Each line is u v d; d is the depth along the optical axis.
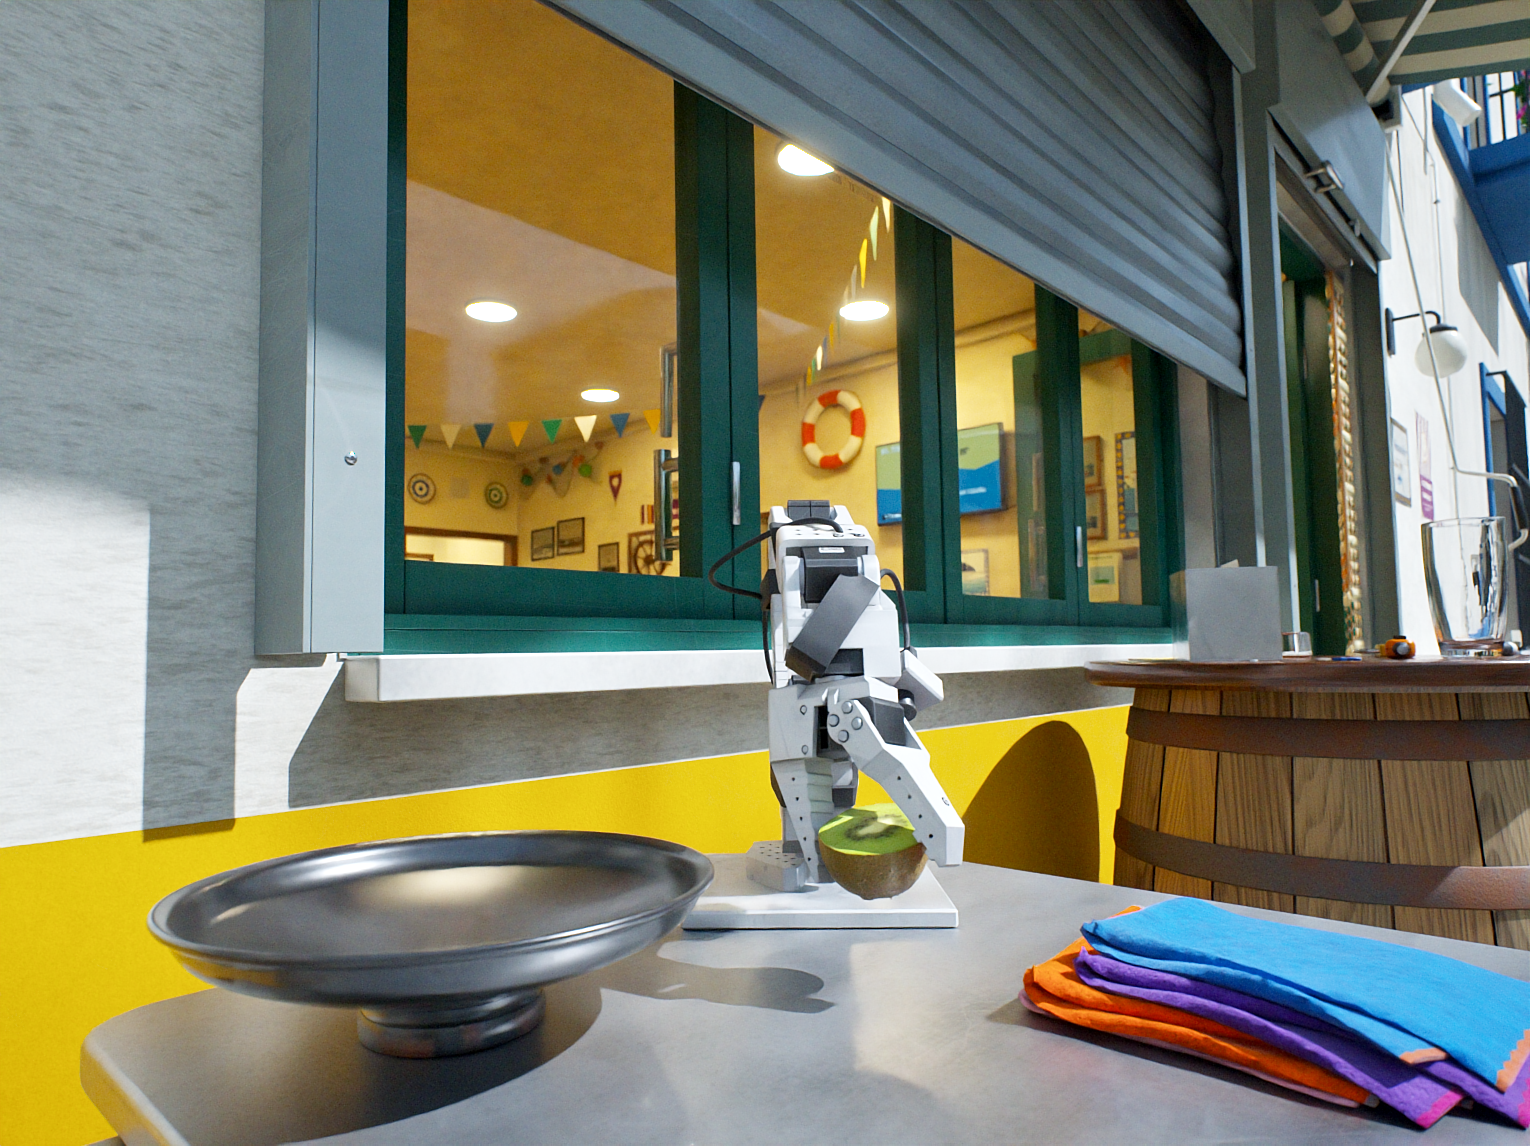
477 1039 0.400
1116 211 1.531
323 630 0.574
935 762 1.186
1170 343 1.646
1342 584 2.913
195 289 0.608
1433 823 0.946
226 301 0.621
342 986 0.327
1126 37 1.697
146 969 0.567
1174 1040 0.381
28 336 0.544
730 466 1.062
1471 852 0.935
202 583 0.601
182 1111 0.352
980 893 0.647
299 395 0.581
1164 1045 0.388
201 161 0.615
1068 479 1.682
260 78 0.644
